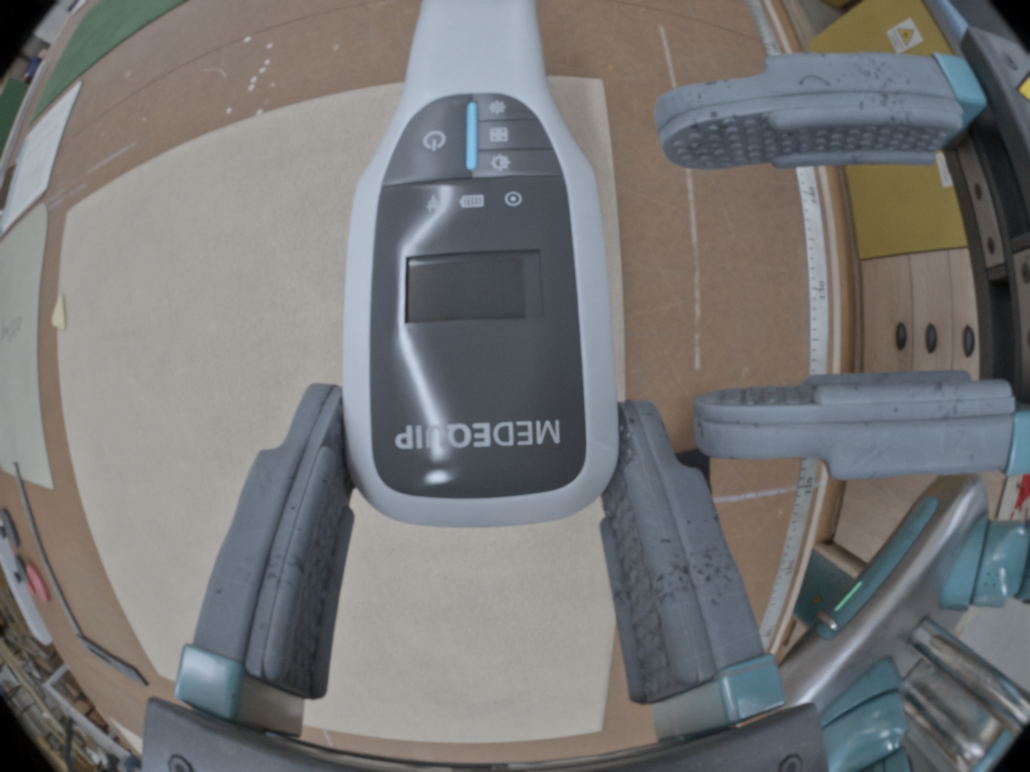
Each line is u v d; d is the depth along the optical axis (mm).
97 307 263
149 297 271
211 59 239
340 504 89
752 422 67
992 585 202
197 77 241
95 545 294
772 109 54
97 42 173
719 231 307
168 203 261
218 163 262
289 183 274
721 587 61
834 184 1212
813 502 350
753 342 322
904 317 970
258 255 279
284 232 279
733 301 316
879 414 52
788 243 313
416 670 338
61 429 272
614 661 355
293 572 56
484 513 87
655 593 64
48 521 280
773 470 340
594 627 344
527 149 90
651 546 70
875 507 1101
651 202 300
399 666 336
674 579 63
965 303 676
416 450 85
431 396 86
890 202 931
